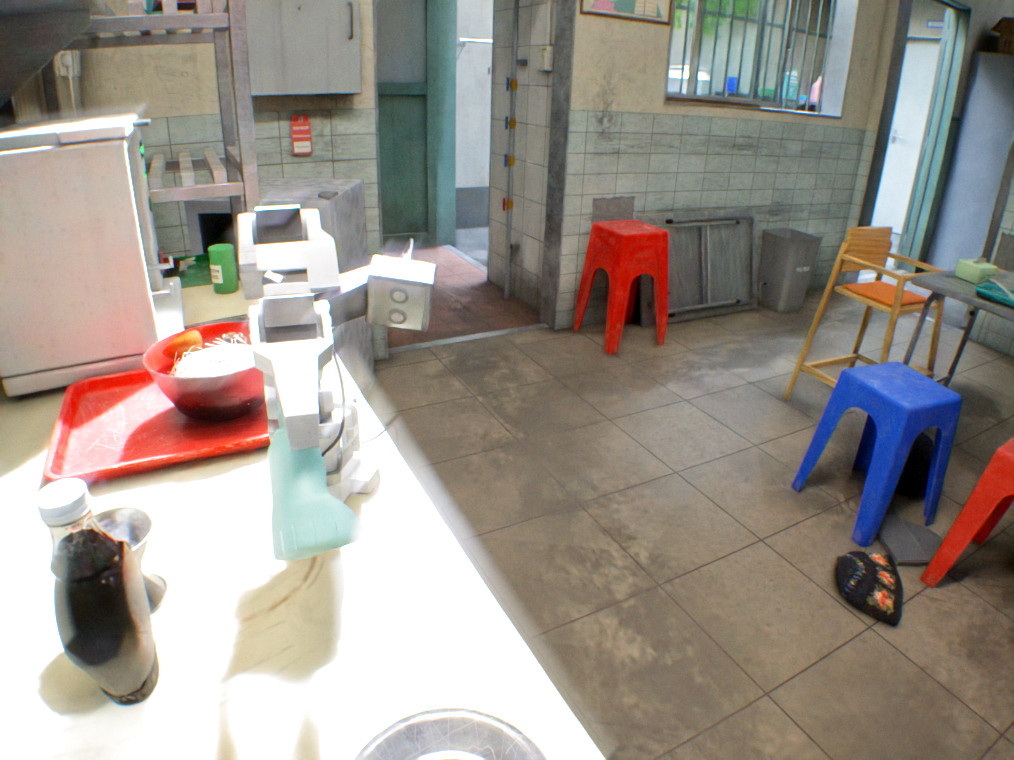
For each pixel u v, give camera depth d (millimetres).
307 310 344
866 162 3882
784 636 1494
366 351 2462
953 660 1403
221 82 1458
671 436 2358
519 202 3493
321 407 484
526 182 3382
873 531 1787
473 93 4890
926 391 1748
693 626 1524
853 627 1516
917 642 1462
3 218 626
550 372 2823
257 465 623
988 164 4194
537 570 1693
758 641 1480
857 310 3844
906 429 1670
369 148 2462
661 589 1640
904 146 6020
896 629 1505
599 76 2801
